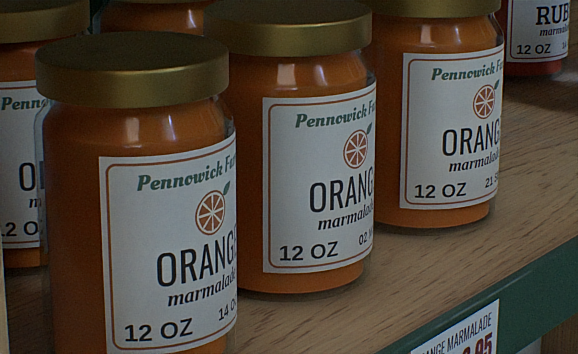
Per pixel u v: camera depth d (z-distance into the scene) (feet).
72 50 1.677
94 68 1.586
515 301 2.025
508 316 2.016
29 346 1.811
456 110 2.145
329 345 1.821
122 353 1.667
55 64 1.607
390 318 1.906
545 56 3.179
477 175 2.196
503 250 2.157
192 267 1.661
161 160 1.605
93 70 1.580
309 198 1.898
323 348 1.812
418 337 1.823
